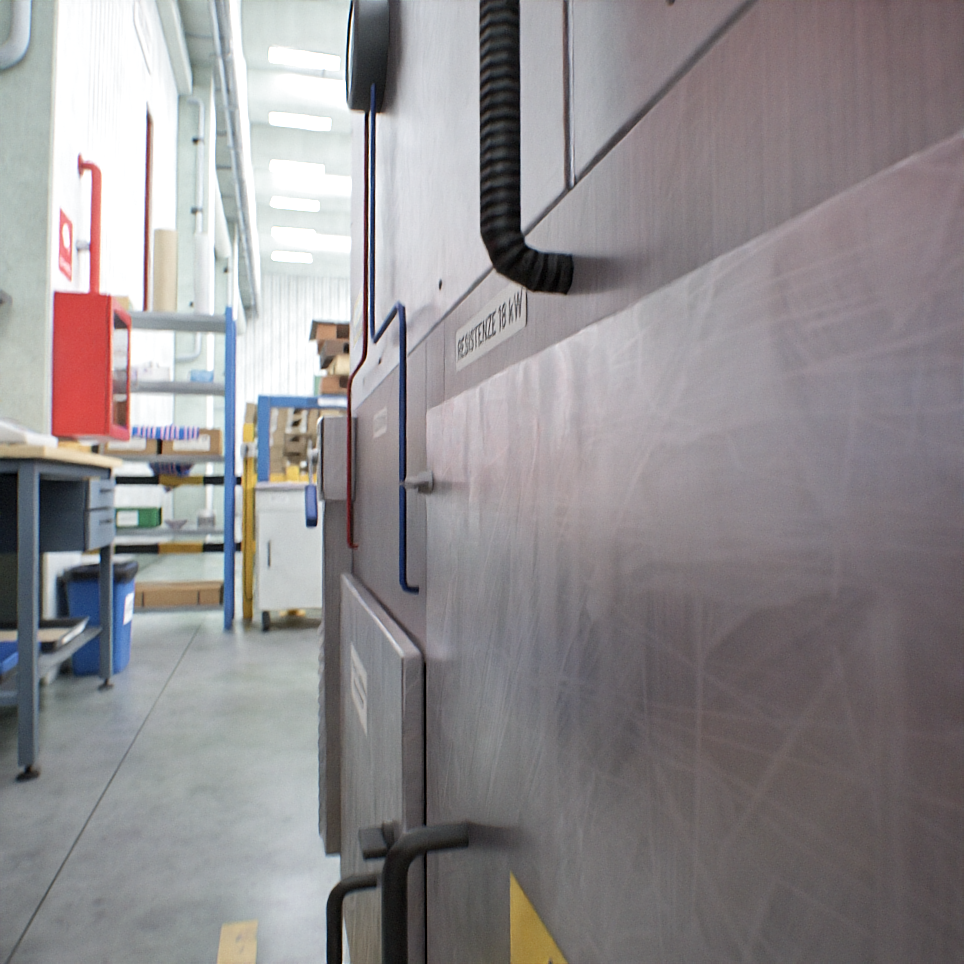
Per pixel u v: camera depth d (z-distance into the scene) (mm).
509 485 321
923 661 114
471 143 411
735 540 162
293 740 2261
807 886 138
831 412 134
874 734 123
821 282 136
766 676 151
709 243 183
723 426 166
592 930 234
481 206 266
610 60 237
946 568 110
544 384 279
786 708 145
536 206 306
